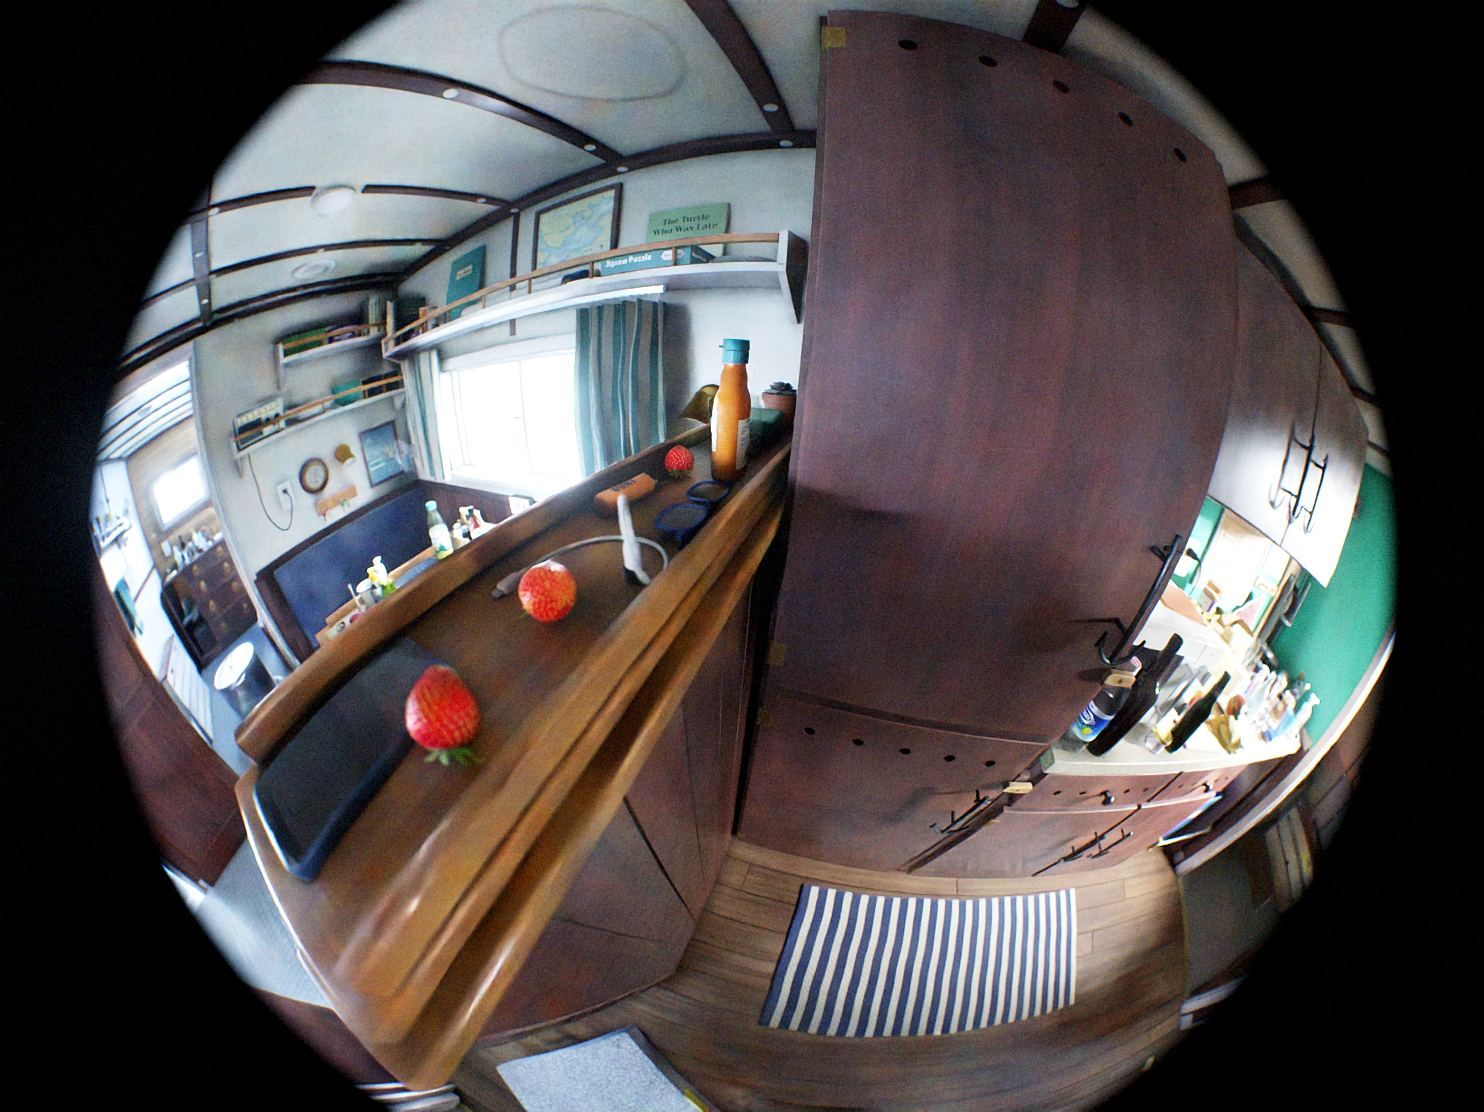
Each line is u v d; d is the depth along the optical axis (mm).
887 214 229
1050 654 382
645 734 172
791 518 418
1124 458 248
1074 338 221
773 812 808
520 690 159
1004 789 513
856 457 361
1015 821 581
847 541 409
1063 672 386
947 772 550
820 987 595
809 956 697
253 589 589
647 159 531
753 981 625
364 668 132
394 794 92
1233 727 293
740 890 916
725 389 377
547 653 183
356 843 64
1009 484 317
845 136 191
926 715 497
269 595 686
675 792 295
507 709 147
